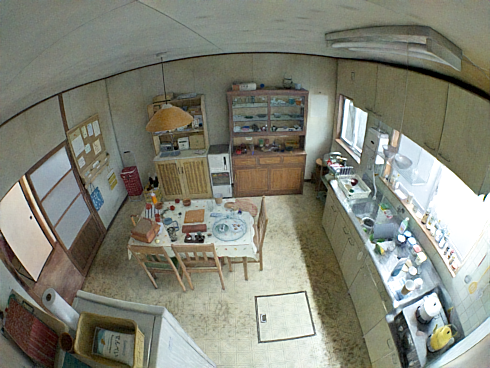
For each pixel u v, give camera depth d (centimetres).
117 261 259.9
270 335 182.9
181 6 34.1
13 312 33.9
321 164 370.7
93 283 220.5
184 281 241.9
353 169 305.3
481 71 26.5
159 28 52.4
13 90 30.6
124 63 146.7
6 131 90.8
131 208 365.4
